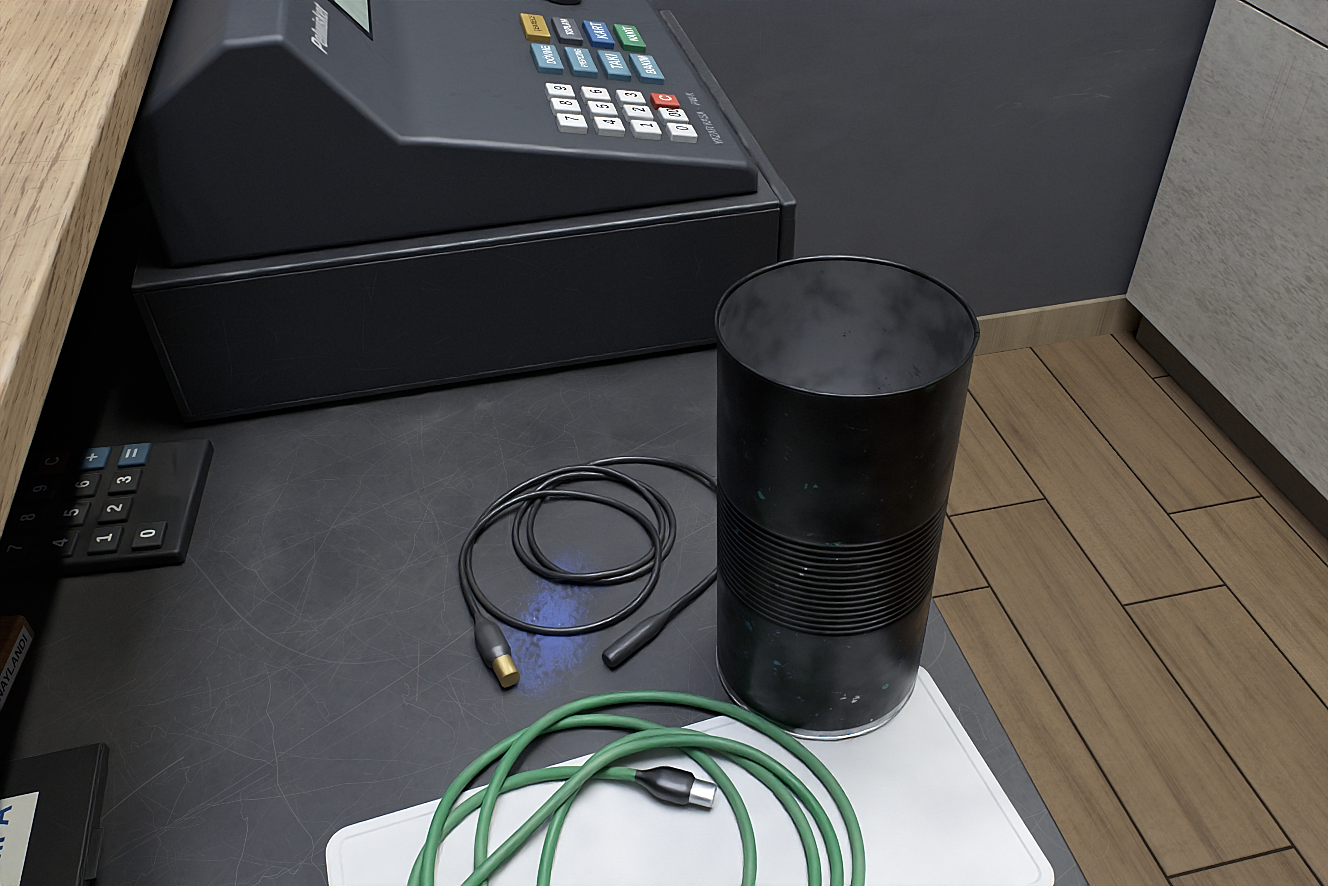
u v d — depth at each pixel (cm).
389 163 62.4
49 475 64.7
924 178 174.6
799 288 46.9
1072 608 155.2
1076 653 149.2
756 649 49.0
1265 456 174.5
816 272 46.6
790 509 42.7
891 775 49.6
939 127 169.3
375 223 64.5
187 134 58.8
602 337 72.0
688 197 68.2
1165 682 145.3
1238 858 126.7
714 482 63.8
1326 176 146.9
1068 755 137.2
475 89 68.7
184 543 61.0
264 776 50.5
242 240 63.3
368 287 65.8
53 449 68.3
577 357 72.6
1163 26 166.8
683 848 47.2
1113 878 125.0
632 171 66.1
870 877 46.0
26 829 47.0
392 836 47.8
